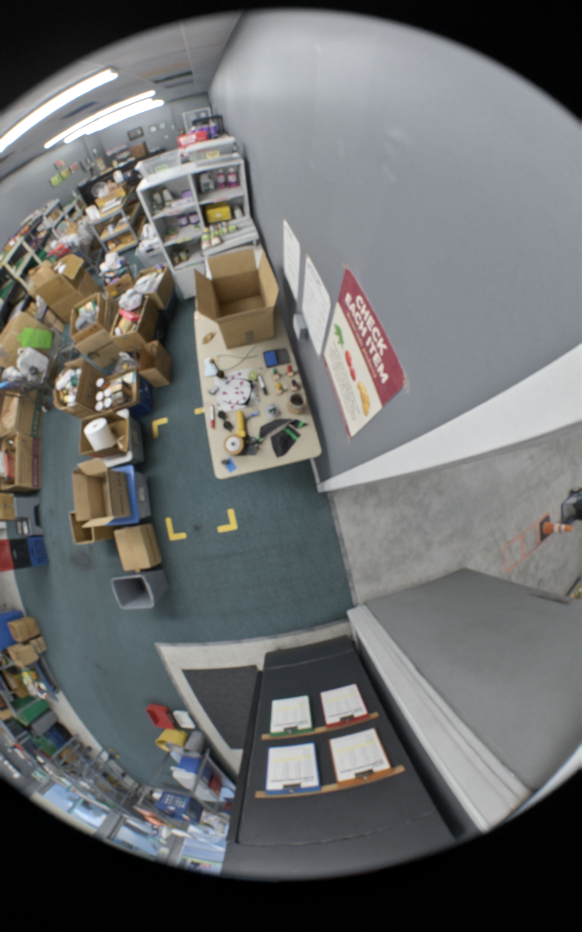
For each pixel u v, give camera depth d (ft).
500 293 0.585
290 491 6.705
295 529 6.482
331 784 1.017
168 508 6.582
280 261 4.112
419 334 1.200
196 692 5.147
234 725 4.782
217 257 3.896
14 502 5.184
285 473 6.811
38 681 3.715
